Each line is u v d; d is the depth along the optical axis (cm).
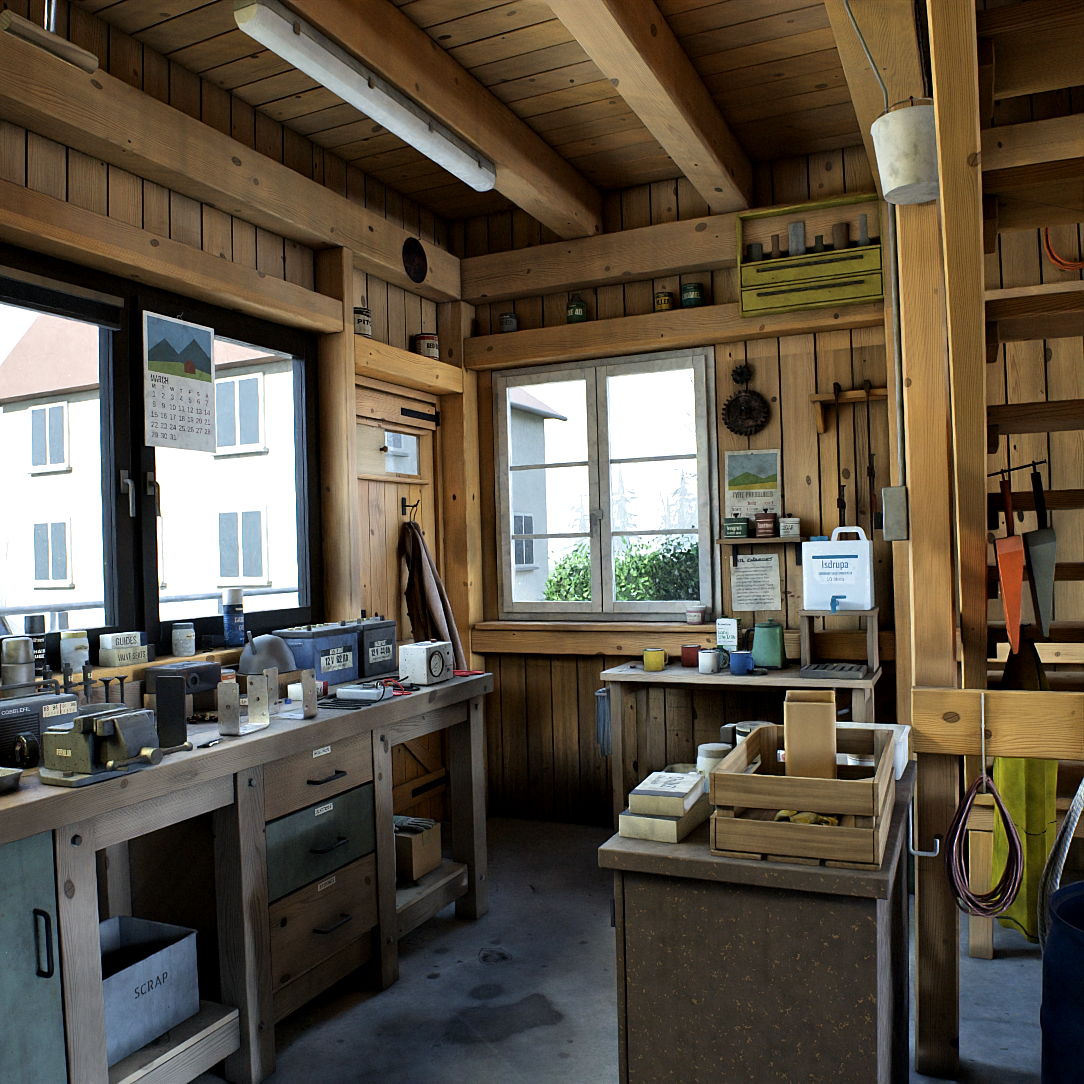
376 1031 248.2
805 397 390.9
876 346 378.7
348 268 361.7
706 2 275.1
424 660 304.5
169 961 212.0
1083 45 138.8
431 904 303.2
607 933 310.1
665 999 157.1
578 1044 239.2
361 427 390.2
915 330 217.5
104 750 181.4
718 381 406.5
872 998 142.9
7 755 200.4
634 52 259.2
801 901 147.5
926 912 217.5
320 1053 237.1
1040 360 353.4
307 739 239.4
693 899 154.9
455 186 414.9
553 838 415.9
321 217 346.8
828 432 387.3
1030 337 189.5
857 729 185.5
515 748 449.5
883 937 154.4
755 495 399.6
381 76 268.5
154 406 284.4
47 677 228.1
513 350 432.4
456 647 407.1
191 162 287.2
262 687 238.7
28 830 166.3
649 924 158.2
